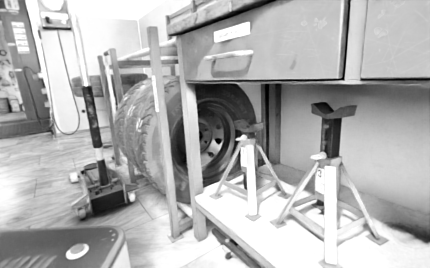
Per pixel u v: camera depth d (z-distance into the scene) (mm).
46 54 2132
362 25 334
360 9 332
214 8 554
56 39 2156
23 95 3468
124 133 1135
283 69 445
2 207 1314
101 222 1125
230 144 1203
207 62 651
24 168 1898
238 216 762
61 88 2241
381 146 806
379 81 330
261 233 677
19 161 2078
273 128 1120
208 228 1038
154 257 889
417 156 729
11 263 556
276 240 646
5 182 1648
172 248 930
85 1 2235
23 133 3140
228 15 544
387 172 806
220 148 1241
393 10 293
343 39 355
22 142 2743
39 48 2095
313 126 1008
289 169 1094
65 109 2289
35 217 1198
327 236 562
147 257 891
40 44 2094
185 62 753
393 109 758
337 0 344
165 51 820
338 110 546
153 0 2107
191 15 641
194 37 682
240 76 549
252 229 696
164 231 1034
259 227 703
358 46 343
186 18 665
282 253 599
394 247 598
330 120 578
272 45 456
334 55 362
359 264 553
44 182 1611
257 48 489
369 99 810
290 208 679
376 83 333
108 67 1597
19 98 5889
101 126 2503
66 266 538
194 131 850
